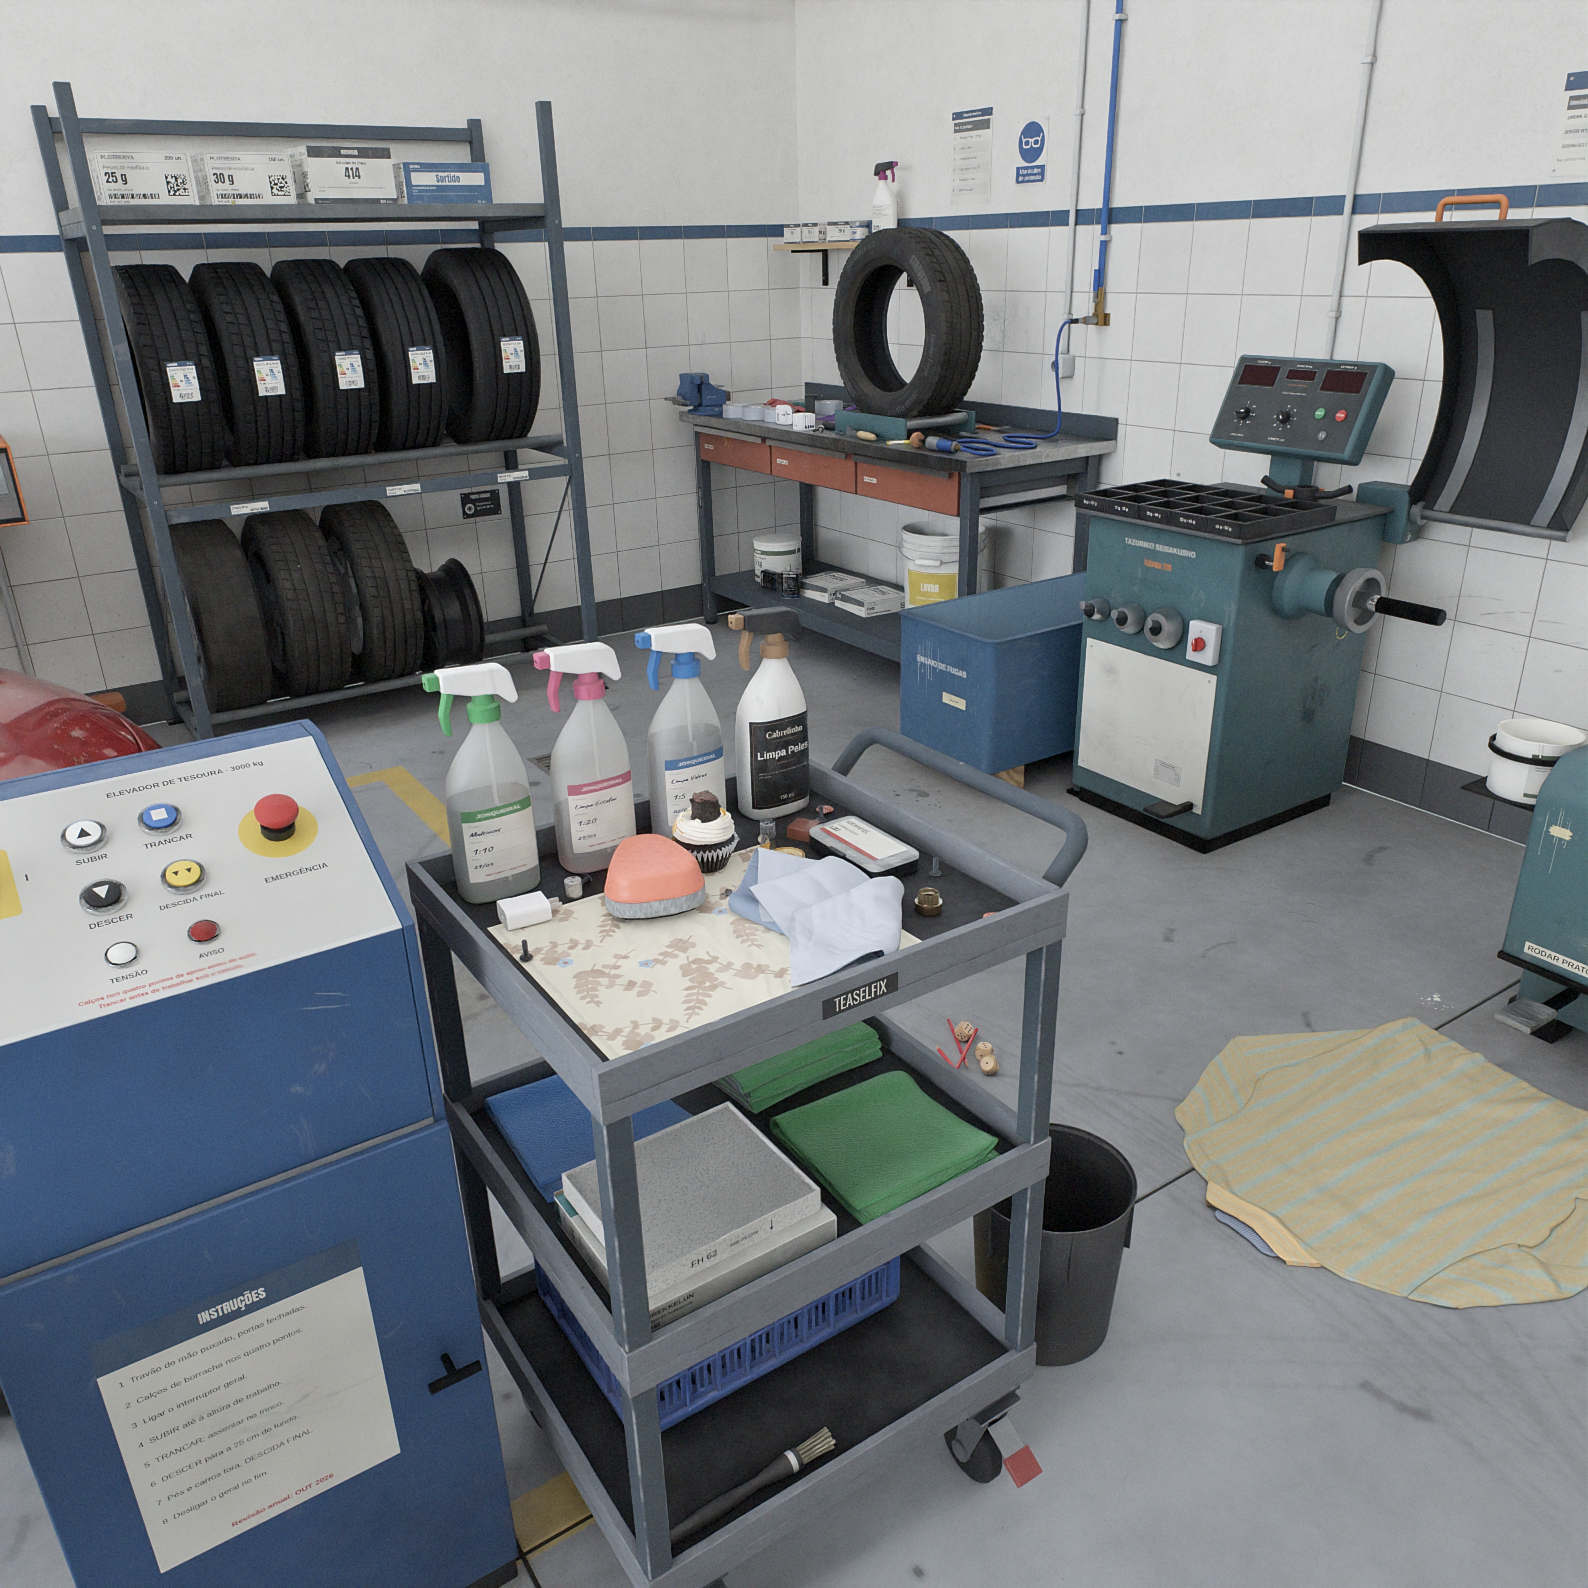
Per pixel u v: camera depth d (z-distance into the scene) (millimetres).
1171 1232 2093
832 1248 1311
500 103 4526
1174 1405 1782
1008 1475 1687
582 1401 1571
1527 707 3282
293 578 4066
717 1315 1242
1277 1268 2014
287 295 3949
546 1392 1543
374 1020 1203
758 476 5615
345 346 3899
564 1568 1583
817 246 4944
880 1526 1625
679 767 1500
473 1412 1413
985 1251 1826
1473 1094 2392
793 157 5220
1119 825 3553
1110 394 4171
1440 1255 2026
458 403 4689
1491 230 2759
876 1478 1688
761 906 1363
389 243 4471
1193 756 3290
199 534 4022
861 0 4696
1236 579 3052
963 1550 1592
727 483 5539
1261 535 3004
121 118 3930
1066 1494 1660
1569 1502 1632
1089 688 3542
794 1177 1370
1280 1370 1833
